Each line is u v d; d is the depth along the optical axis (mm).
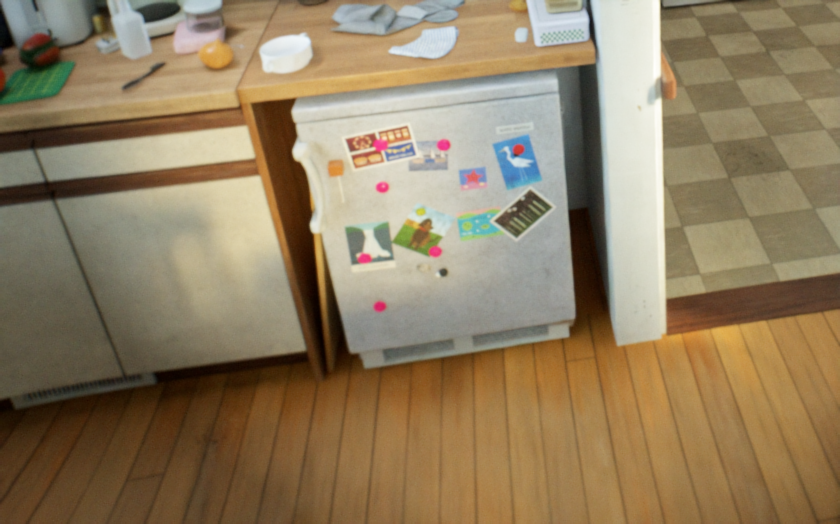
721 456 2023
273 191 2000
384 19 2133
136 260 2017
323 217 1989
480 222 2115
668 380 2234
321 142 1946
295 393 2231
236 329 2150
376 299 2157
